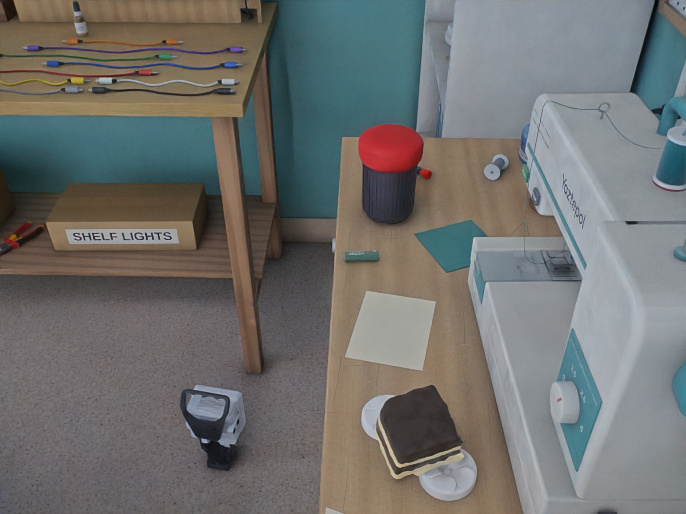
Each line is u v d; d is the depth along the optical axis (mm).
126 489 1511
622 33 1194
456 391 767
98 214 1826
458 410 746
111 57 1451
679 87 1085
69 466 1560
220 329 1920
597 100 686
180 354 1843
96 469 1553
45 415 1678
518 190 1108
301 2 1779
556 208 648
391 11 1786
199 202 1887
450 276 932
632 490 555
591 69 1237
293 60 1878
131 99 1280
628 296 456
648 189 550
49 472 1547
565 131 636
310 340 1883
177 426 1649
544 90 1265
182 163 2096
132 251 1857
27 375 1785
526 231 1016
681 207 529
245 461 1568
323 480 676
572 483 576
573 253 605
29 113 1288
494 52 1223
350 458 697
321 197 2157
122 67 1399
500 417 719
